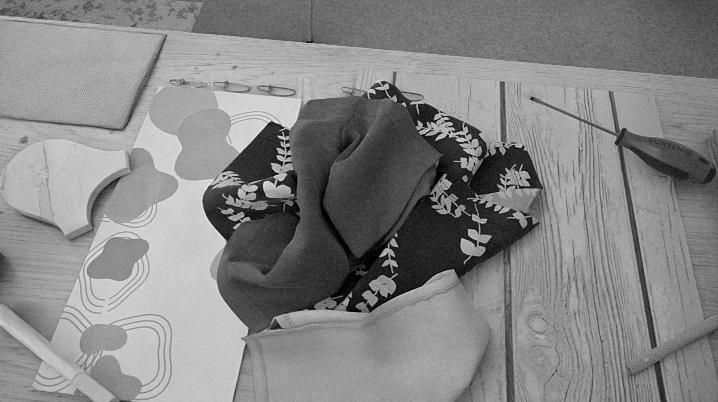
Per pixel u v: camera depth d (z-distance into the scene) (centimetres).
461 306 45.2
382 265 47.9
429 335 46.1
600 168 58.2
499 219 52.5
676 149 55.6
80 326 48.4
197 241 53.0
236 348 47.5
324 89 64.1
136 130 60.5
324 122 54.5
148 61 65.5
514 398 45.7
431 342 46.2
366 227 50.3
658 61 196.2
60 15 205.0
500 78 65.4
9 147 59.1
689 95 64.3
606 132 60.8
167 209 54.8
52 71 64.0
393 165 53.6
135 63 65.2
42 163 56.4
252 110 61.8
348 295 46.9
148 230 53.5
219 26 203.1
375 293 47.6
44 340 46.6
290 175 49.4
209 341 47.8
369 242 49.8
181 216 54.4
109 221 54.0
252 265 48.2
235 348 47.5
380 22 205.3
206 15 206.2
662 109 63.1
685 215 55.6
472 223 51.8
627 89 64.7
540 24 205.8
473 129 57.2
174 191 56.0
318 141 53.9
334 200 49.7
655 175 57.8
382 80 61.4
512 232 52.1
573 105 62.9
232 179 55.5
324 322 45.7
